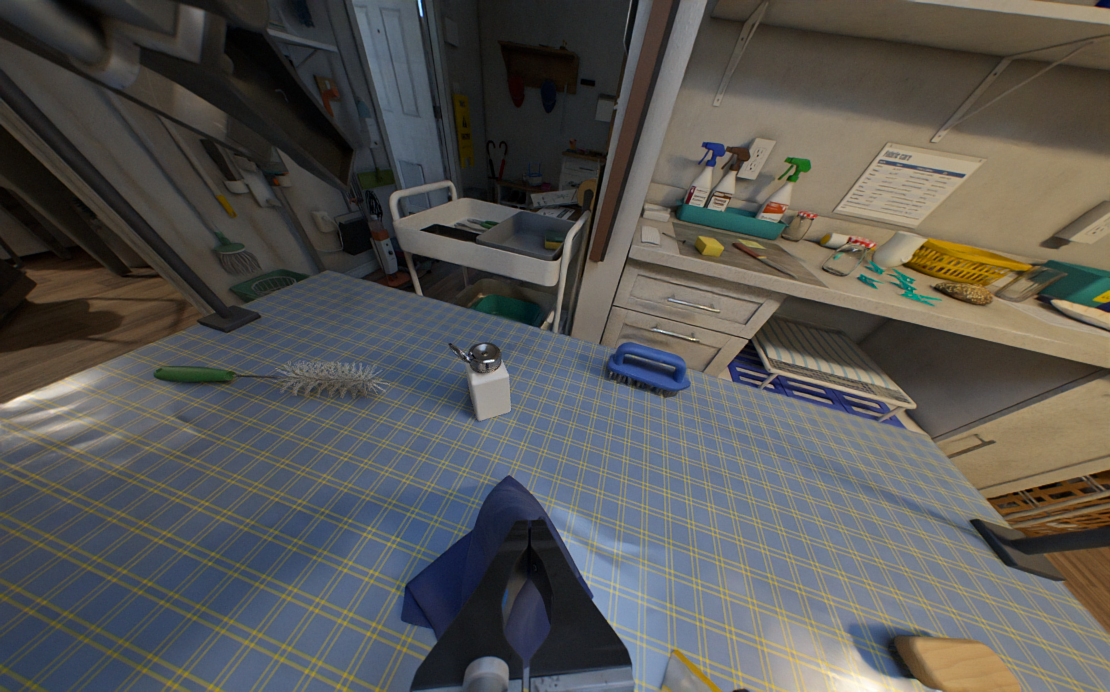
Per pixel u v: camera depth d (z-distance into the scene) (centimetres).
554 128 297.4
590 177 288.0
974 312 70.4
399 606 24.6
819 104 85.2
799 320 129.0
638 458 39.1
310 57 145.1
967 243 98.1
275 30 111.4
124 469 29.6
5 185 138.7
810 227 105.4
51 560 23.8
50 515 26.0
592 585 27.6
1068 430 80.5
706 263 72.0
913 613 29.5
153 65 7.8
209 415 35.3
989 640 28.7
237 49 9.1
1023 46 65.1
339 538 27.7
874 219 99.9
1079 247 91.4
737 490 37.4
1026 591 32.8
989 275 86.8
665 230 90.0
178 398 36.4
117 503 27.4
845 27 71.1
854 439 47.5
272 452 33.0
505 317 116.7
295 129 11.6
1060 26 55.5
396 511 30.1
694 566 30.0
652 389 48.8
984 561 34.8
